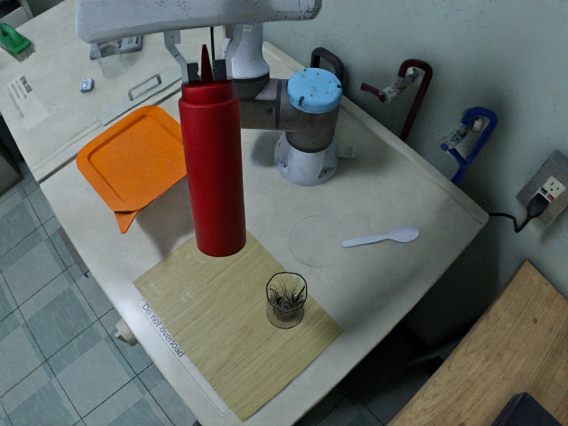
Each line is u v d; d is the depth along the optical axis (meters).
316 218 0.740
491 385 0.666
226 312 0.654
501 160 0.704
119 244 0.713
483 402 0.652
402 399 1.473
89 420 1.417
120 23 0.274
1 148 1.836
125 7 0.270
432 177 0.773
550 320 0.720
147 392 1.482
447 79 0.693
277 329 0.641
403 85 0.728
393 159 0.804
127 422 1.423
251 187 0.770
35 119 0.862
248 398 0.590
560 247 0.692
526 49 0.521
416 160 0.790
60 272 1.712
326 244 0.715
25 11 1.451
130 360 1.540
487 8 0.530
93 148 0.688
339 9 0.790
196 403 0.587
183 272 0.686
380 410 1.455
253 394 0.593
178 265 0.692
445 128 0.777
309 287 0.678
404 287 0.677
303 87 0.615
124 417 1.431
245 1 0.289
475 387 0.666
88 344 1.564
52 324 1.598
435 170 0.779
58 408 1.431
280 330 0.641
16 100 0.897
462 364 0.687
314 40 0.922
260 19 0.299
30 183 1.940
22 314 1.612
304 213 0.744
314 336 0.636
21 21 1.471
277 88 0.627
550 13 0.451
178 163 0.678
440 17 0.614
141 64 0.941
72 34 1.020
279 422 0.576
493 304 0.748
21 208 1.869
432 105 0.766
